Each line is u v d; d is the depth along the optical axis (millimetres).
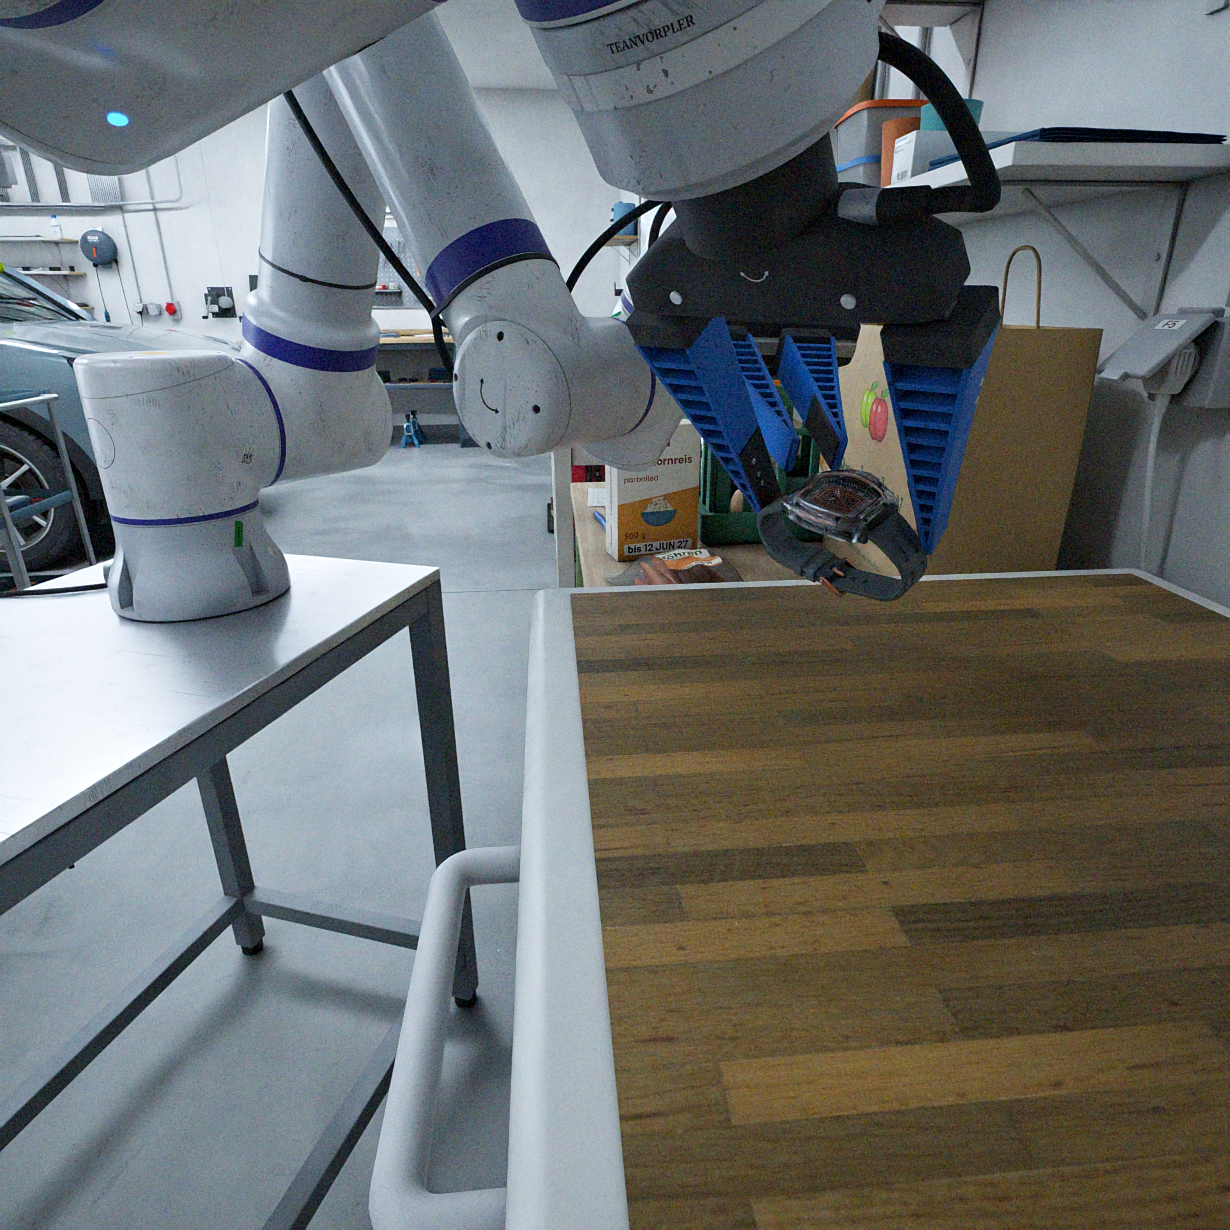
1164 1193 227
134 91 219
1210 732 470
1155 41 848
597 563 1124
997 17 1134
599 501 1477
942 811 398
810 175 252
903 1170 233
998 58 1136
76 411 3318
